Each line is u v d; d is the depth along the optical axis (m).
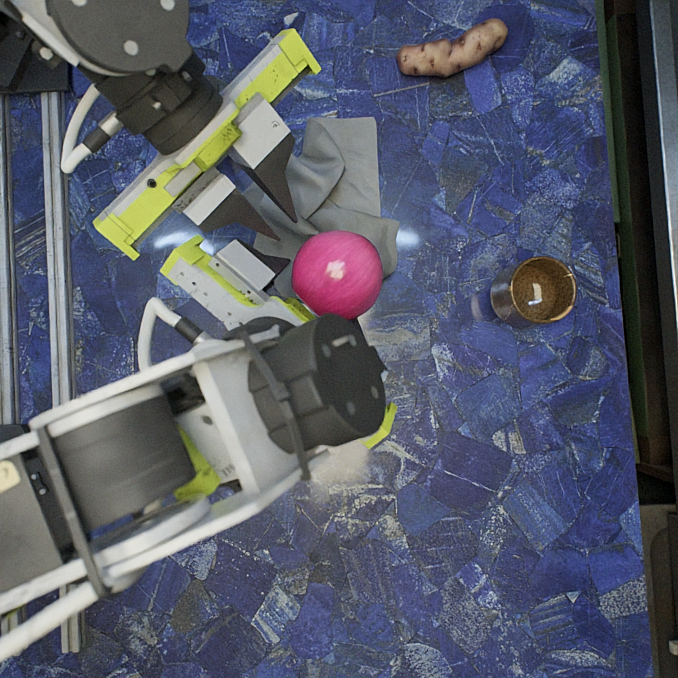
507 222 0.692
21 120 0.699
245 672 0.666
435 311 0.687
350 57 0.703
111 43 0.266
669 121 0.665
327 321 0.268
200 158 0.358
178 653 0.667
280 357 0.257
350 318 0.444
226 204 0.391
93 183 0.695
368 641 0.668
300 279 0.429
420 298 0.688
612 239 0.691
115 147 0.698
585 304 0.687
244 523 0.675
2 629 0.649
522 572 0.671
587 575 0.671
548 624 0.668
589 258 0.690
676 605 0.754
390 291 0.688
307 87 0.701
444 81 0.701
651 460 0.839
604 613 0.669
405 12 0.706
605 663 0.666
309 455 0.282
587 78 0.701
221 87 0.596
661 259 0.677
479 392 0.682
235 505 0.237
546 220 0.692
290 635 0.668
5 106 0.692
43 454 0.218
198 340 0.339
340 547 0.673
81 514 0.221
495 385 0.682
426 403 0.681
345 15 0.706
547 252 0.690
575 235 0.691
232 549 0.673
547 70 0.702
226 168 0.696
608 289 0.688
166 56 0.279
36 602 0.670
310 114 0.699
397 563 0.672
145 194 0.373
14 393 0.674
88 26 0.259
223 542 0.673
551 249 0.691
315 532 0.674
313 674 0.666
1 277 0.669
